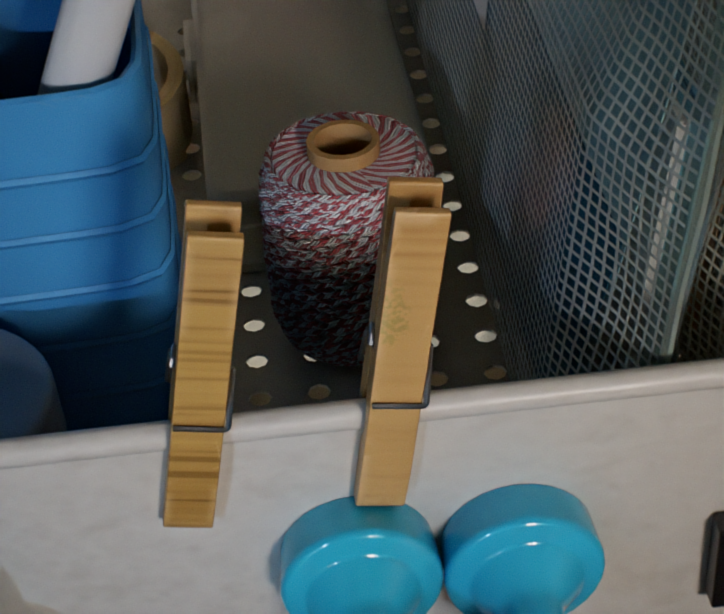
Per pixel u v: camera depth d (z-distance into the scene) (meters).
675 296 0.361
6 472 0.312
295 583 0.323
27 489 0.315
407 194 0.287
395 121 0.432
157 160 0.371
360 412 0.310
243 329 0.464
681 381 0.313
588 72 0.374
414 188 0.286
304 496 0.324
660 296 0.316
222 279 0.283
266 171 0.418
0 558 0.327
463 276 0.477
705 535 0.344
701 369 0.313
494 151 0.450
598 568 0.330
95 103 0.345
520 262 0.418
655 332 0.319
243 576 0.337
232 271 0.282
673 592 0.354
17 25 0.408
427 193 0.287
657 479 0.332
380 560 0.319
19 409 0.344
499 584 0.321
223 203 0.286
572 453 0.324
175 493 0.313
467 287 0.473
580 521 0.325
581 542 0.324
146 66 0.370
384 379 0.300
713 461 0.330
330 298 0.426
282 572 0.325
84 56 0.345
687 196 0.297
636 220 0.357
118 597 0.337
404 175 0.412
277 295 0.440
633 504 0.336
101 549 0.328
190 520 0.318
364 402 0.312
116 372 0.392
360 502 0.320
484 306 0.466
